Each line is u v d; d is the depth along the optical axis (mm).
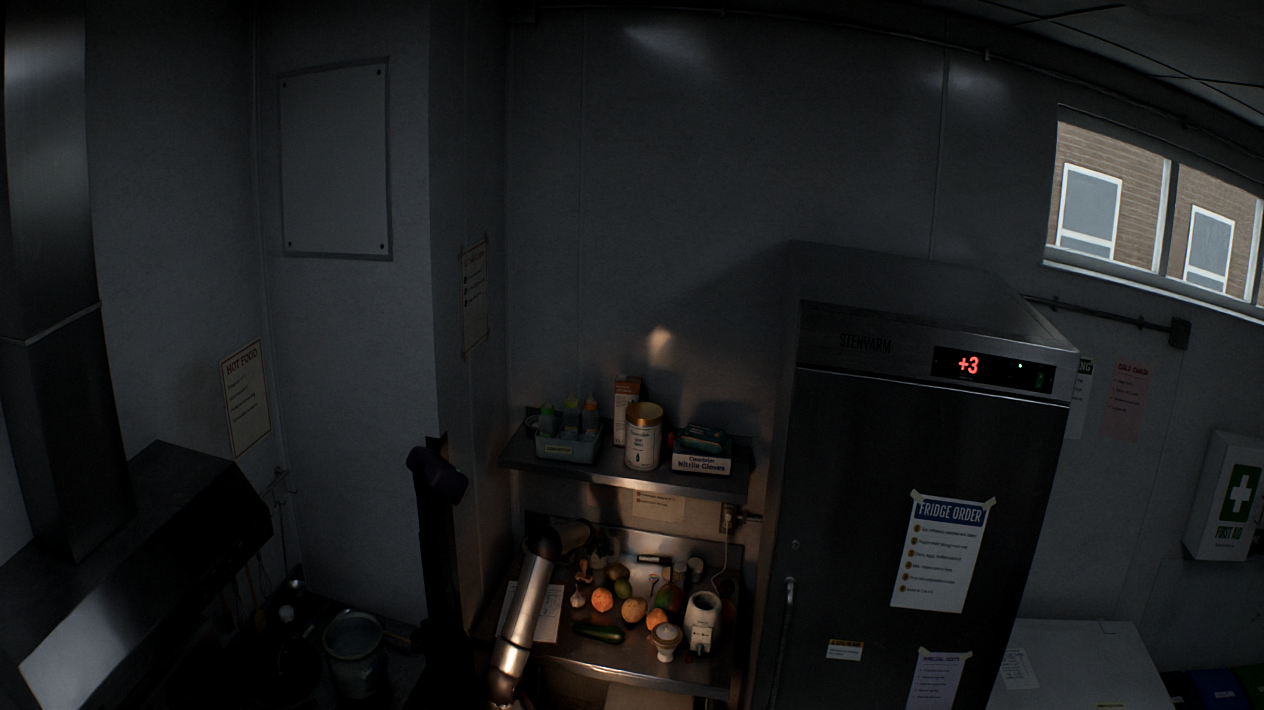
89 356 1046
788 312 1935
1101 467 2149
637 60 2097
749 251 2217
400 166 1733
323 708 1814
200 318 1655
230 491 1390
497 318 2353
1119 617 2306
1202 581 2158
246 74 1695
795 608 1710
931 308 1552
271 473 2061
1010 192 1959
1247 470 1839
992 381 1427
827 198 2110
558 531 1929
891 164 2030
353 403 1993
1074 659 2076
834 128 2037
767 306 2260
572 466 2261
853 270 1821
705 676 2077
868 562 1630
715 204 2193
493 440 2418
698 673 2088
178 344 1570
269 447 2043
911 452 1522
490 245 2221
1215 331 1870
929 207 2042
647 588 2453
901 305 1551
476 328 2167
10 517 984
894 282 1744
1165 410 2017
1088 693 1916
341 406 2007
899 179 2039
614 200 2255
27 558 992
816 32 1954
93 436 1070
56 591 939
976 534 1547
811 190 2114
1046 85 1818
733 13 1974
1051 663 2077
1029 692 1970
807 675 1768
